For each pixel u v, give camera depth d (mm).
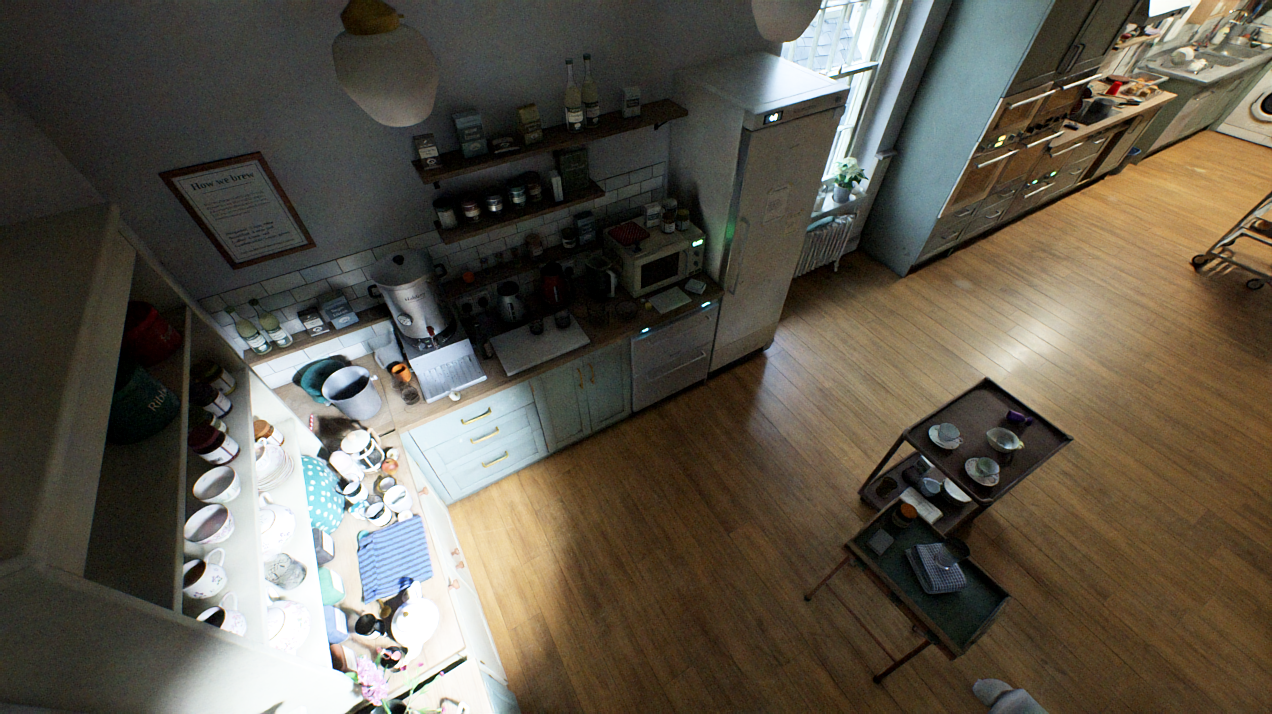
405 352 2462
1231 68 5124
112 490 993
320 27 1650
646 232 2667
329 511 1799
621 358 2725
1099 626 2412
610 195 2725
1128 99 4551
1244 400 3333
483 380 2333
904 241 4090
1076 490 2898
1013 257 4423
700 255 2757
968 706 2199
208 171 1738
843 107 2311
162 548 914
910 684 2256
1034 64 3042
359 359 2432
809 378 3485
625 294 2751
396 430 2149
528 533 2742
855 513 2811
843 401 3347
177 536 931
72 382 795
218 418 1435
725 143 2296
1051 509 2819
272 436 1666
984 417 2380
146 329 1177
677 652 2348
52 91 1437
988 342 3713
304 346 2249
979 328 3815
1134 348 3663
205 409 1352
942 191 3656
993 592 1862
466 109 2056
